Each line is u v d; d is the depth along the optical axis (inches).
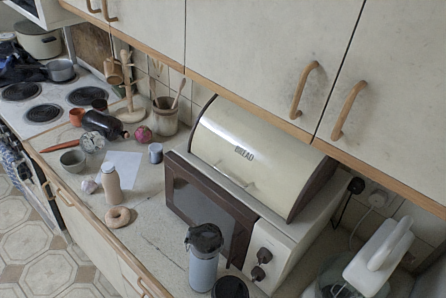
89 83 68.57
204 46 29.70
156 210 44.12
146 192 46.39
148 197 45.46
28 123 56.49
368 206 40.40
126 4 34.90
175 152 37.97
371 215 40.72
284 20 23.01
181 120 60.36
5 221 79.61
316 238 43.26
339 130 22.28
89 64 70.53
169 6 30.44
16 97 61.46
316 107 24.51
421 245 37.67
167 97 56.00
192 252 31.10
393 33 18.61
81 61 72.77
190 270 33.82
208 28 28.34
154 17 32.69
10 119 56.85
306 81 24.06
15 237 76.57
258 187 32.29
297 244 30.20
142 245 39.88
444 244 35.70
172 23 31.26
